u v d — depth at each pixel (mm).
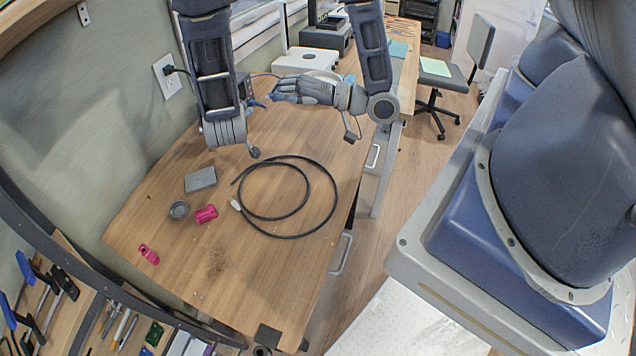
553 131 88
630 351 63
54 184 351
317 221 519
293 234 501
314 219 522
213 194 567
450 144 1892
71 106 353
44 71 259
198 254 473
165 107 633
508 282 118
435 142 1905
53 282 244
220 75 323
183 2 215
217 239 495
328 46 1164
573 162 74
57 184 359
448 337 888
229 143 425
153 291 730
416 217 179
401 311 984
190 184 579
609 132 55
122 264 586
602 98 60
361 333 936
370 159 1610
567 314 89
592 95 68
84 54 339
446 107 2225
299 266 459
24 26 101
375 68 457
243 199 556
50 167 334
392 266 184
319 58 1034
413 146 1875
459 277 148
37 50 224
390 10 3146
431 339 892
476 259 129
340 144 659
